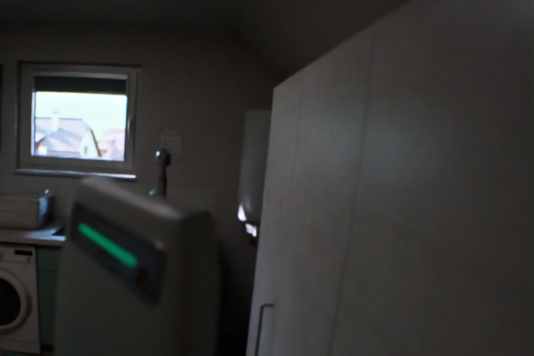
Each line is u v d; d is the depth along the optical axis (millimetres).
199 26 3065
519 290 297
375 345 561
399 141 526
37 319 3080
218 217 3512
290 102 1249
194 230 449
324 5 1655
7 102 3224
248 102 3284
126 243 531
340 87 779
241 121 3321
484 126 349
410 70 496
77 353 676
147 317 483
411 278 478
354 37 704
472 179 368
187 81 3232
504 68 316
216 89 3253
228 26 2998
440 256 418
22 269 2979
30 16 2900
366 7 1404
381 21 585
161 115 3293
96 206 626
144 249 492
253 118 2947
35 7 2663
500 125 326
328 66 863
